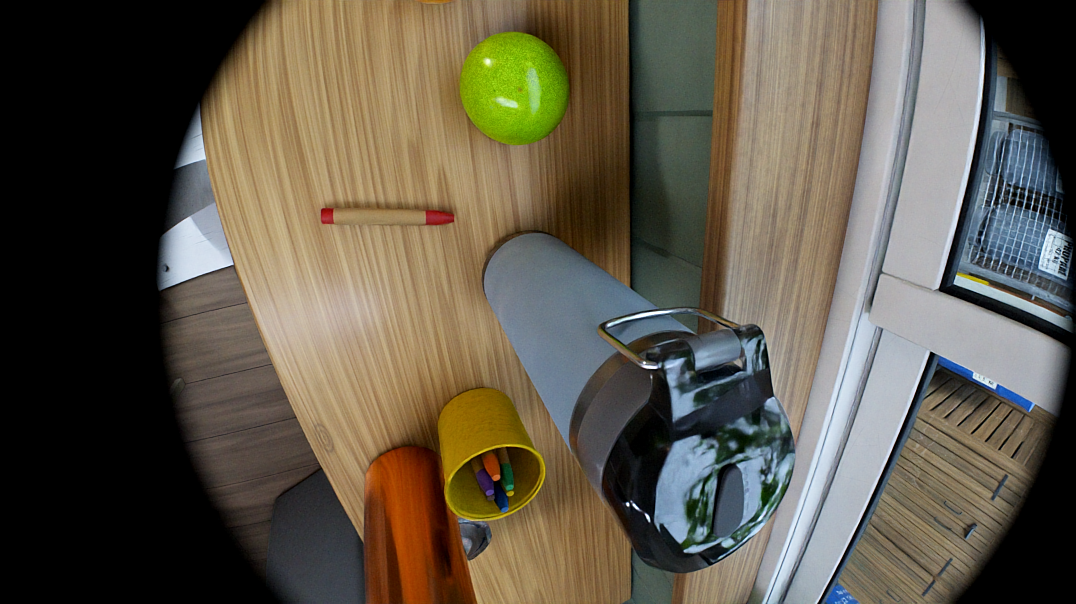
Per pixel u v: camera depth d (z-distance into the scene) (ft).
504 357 1.188
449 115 0.890
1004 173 7.264
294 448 3.443
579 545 1.700
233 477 3.220
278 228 0.804
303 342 0.911
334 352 0.955
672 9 0.882
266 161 0.748
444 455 1.011
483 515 1.025
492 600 1.583
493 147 0.961
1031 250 6.979
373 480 1.029
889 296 0.787
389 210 0.879
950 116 0.610
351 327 0.955
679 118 0.965
